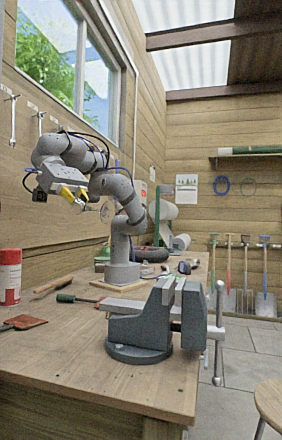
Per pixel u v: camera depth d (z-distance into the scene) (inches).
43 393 19.15
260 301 127.17
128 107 83.57
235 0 87.70
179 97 143.82
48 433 18.98
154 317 20.56
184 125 146.34
